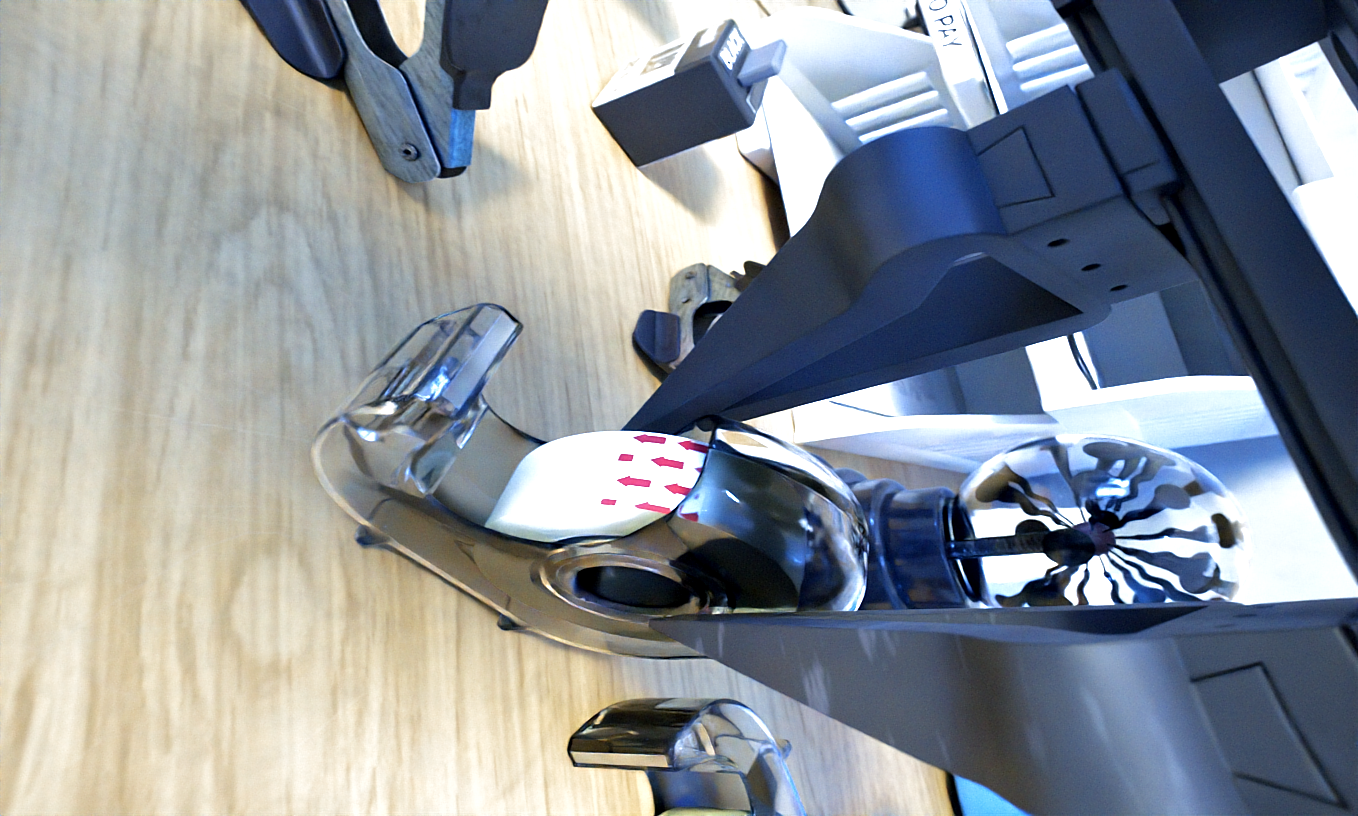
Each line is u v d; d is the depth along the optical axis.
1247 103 0.317
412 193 0.177
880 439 0.341
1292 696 0.067
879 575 0.239
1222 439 0.518
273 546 0.126
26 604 0.097
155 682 0.106
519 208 0.210
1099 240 0.095
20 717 0.094
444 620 0.150
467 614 0.156
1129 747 0.068
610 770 0.177
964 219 0.089
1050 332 0.125
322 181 0.156
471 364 0.107
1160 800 0.066
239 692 0.115
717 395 0.127
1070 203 0.087
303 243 0.148
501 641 0.161
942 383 0.555
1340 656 0.065
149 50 0.132
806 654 0.102
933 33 0.336
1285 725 0.067
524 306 0.199
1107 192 0.085
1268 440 0.550
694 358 0.127
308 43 0.159
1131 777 0.067
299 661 0.124
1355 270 0.251
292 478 0.132
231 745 0.112
